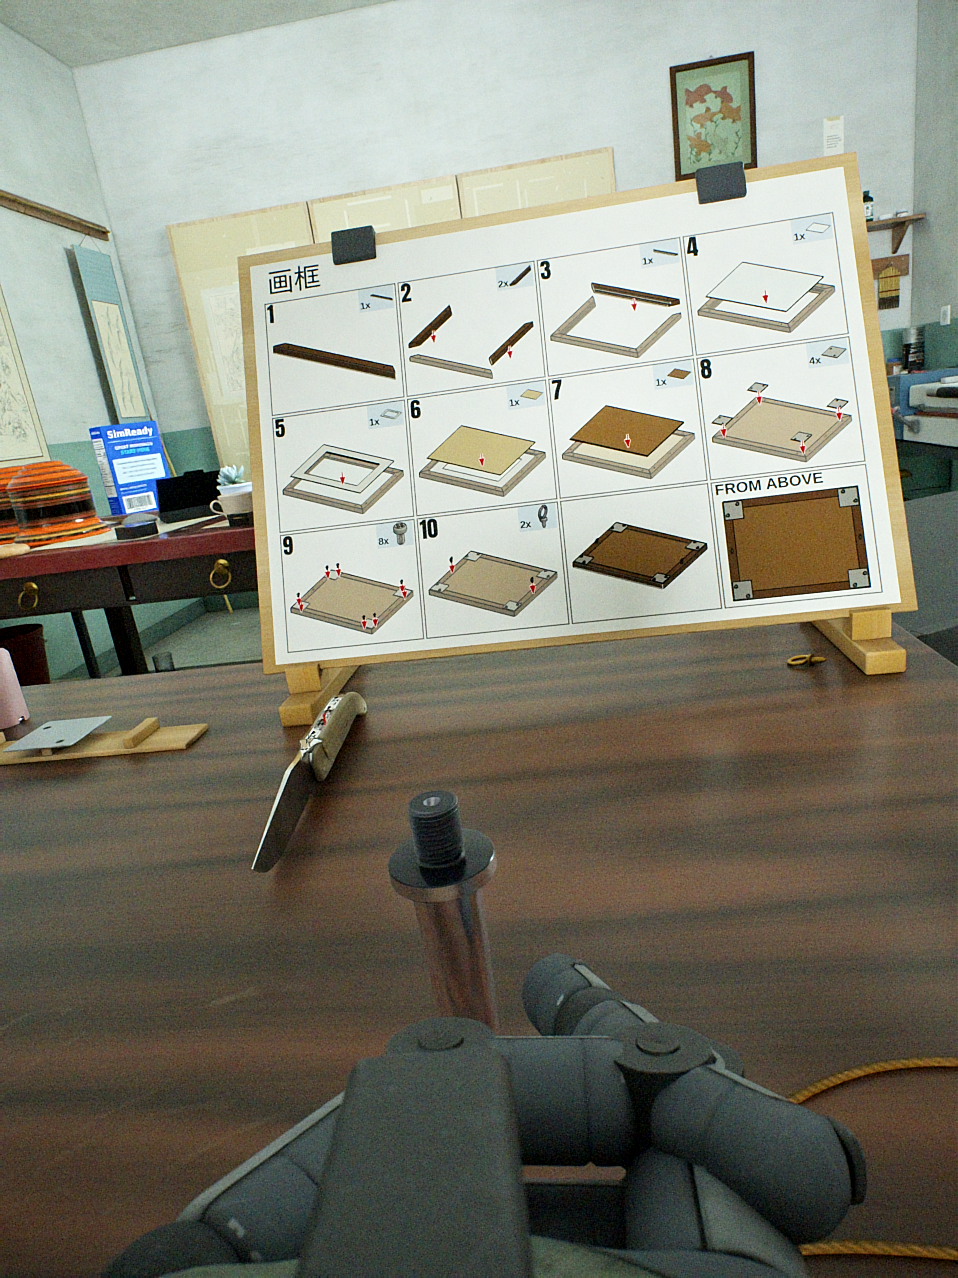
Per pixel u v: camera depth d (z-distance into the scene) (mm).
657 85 3898
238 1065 254
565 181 4012
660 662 563
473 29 3899
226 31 3963
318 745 436
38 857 407
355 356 568
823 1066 225
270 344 578
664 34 3832
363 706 536
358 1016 268
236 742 524
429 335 562
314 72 4019
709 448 529
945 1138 200
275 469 570
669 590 526
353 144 4101
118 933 333
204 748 522
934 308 3834
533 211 558
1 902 370
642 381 539
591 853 343
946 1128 202
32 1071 264
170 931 329
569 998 169
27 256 3628
